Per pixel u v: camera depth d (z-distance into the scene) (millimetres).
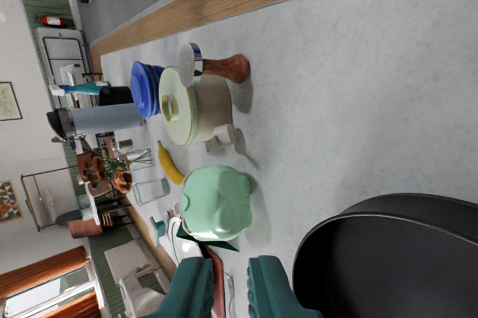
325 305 341
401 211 203
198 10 1808
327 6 265
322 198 325
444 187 217
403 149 236
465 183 205
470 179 202
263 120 383
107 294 4058
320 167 317
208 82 417
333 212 316
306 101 313
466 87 193
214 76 430
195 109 398
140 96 548
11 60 5070
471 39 185
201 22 1810
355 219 287
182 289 66
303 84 311
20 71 5181
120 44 3551
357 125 267
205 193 360
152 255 4872
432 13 199
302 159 338
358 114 264
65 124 707
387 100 238
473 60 187
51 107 5587
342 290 325
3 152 5306
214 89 419
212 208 355
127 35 3216
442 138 211
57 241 5398
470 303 217
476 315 216
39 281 4268
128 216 6166
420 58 211
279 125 359
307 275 326
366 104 255
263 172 410
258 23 349
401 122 233
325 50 278
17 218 5675
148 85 525
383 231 264
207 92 411
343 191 298
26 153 5528
